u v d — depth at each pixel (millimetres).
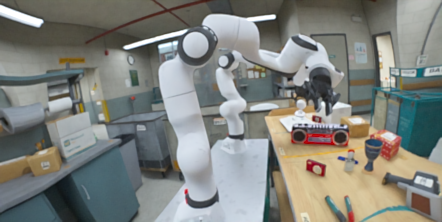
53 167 763
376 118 2076
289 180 659
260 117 1816
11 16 1280
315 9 3311
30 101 1920
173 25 5430
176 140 2055
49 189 911
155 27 5275
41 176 660
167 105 496
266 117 1675
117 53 4879
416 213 269
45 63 2315
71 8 2285
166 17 4605
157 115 2805
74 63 3274
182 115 492
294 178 666
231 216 628
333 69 494
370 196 411
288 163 791
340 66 3496
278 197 1362
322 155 797
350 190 499
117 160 1398
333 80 519
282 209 1213
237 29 477
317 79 483
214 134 1963
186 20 5165
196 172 462
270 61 612
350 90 3578
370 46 3194
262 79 6164
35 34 1932
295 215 473
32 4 1644
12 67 1652
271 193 1719
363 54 3298
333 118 1152
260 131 1847
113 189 1283
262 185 799
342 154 757
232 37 486
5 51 1607
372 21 2765
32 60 1926
